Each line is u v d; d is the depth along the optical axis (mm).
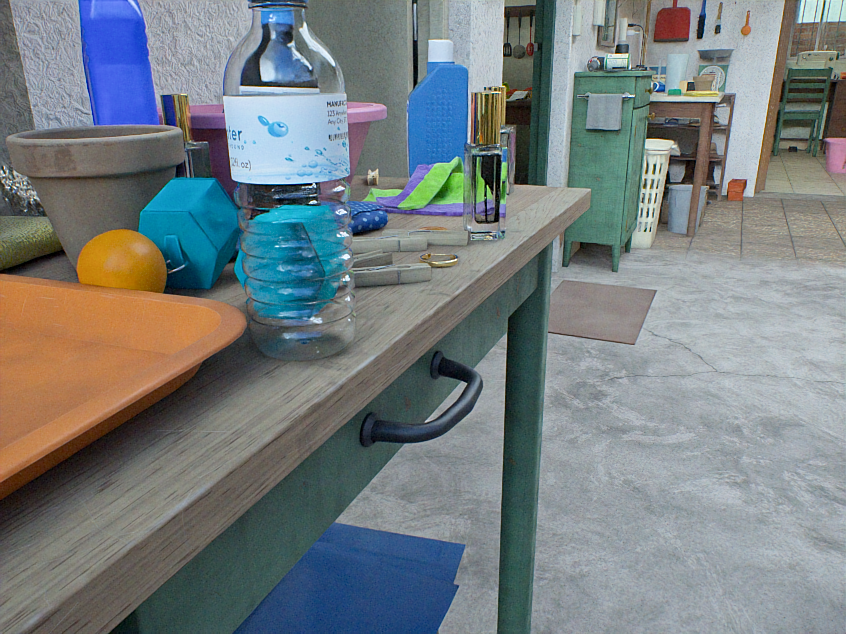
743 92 4715
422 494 1493
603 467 1585
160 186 474
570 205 718
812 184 5381
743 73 4678
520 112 3229
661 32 4769
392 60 1829
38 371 320
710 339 2326
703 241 3649
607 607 1172
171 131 469
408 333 374
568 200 741
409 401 442
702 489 1497
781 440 1690
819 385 1979
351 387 322
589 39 3093
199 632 275
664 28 4748
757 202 4689
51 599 184
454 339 505
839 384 1984
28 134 477
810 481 1521
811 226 3961
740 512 1418
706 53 4534
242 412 285
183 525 226
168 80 869
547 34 2772
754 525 1377
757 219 4163
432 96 764
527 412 863
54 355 338
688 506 1439
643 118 3128
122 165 439
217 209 444
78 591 190
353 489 385
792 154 7258
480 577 1245
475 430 1756
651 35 4841
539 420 885
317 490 347
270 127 287
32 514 220
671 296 2772
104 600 199
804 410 1836
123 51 515
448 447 1678
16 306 381
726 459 1611
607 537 1347
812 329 2403
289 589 886
